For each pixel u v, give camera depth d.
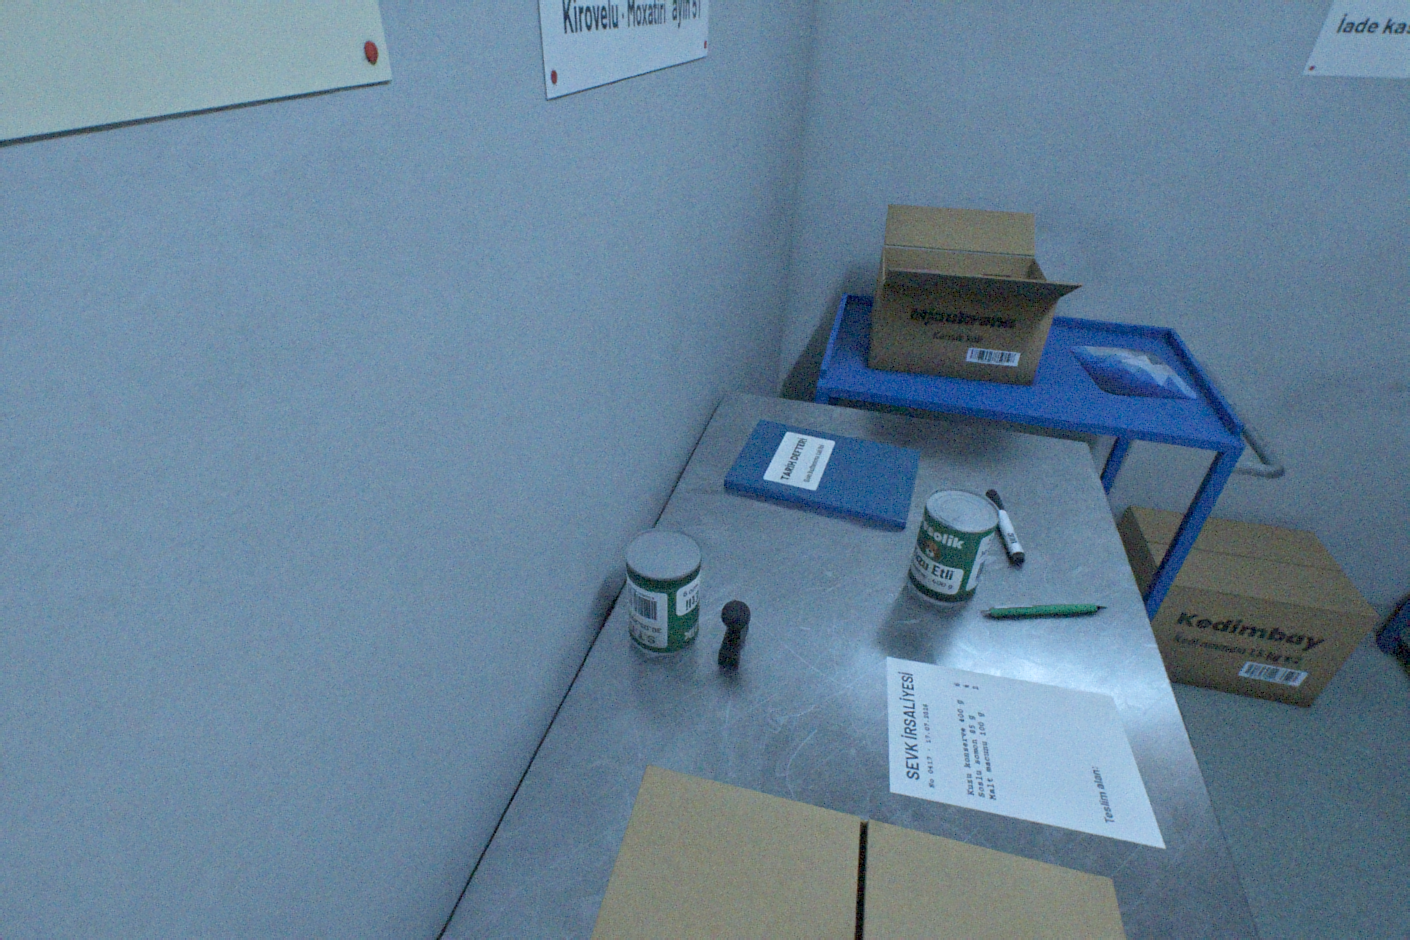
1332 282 1.493
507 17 0.412
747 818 0.403
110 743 0.250
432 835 0.489
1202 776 0.607
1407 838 1.417
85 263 0.217
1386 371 1.551
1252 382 1.640
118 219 0.224
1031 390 1.305
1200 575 1.613
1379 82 1.309
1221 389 1.401
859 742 0.631
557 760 0.614
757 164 1.197
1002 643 0.729
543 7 0.447
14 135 0.193
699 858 0.384
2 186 0.193
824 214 1.716
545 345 0.532
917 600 0.780
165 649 0.265
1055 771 0.608
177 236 0.243
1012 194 1.578
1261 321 1.569
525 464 0.533
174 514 0.260
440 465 0.423
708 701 0.666
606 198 0.598
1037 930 0.356
